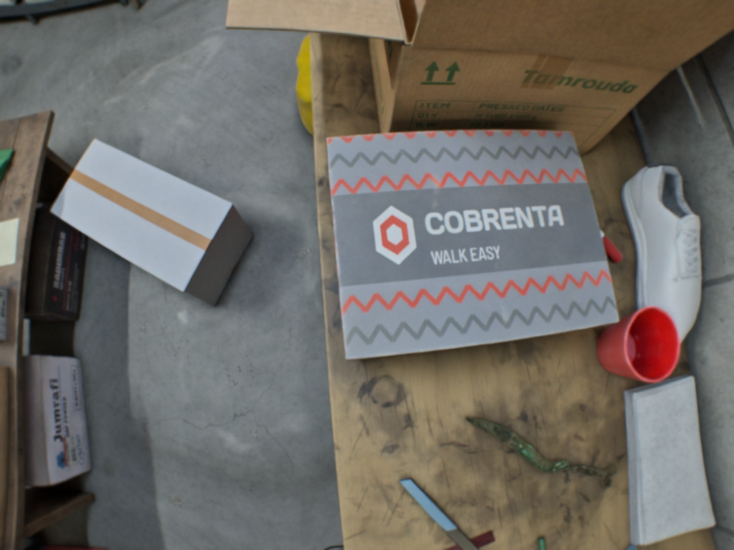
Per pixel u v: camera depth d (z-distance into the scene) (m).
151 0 1.764
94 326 1.376
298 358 1.388
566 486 0.519
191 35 1.701
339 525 1.259
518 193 0.475
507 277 0.450
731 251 0.479
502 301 0.444
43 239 1.201
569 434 0.538
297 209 1.511
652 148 0.633
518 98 0.480
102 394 1.320
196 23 1.720
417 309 0.438
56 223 1.231
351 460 0.522
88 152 1.216
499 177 0.479
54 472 1.036
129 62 1.659
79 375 1.304
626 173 0.643
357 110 0.643
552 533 0.502
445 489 0.516
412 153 0.481
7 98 1.605
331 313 0.567
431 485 0.517
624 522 0.505
